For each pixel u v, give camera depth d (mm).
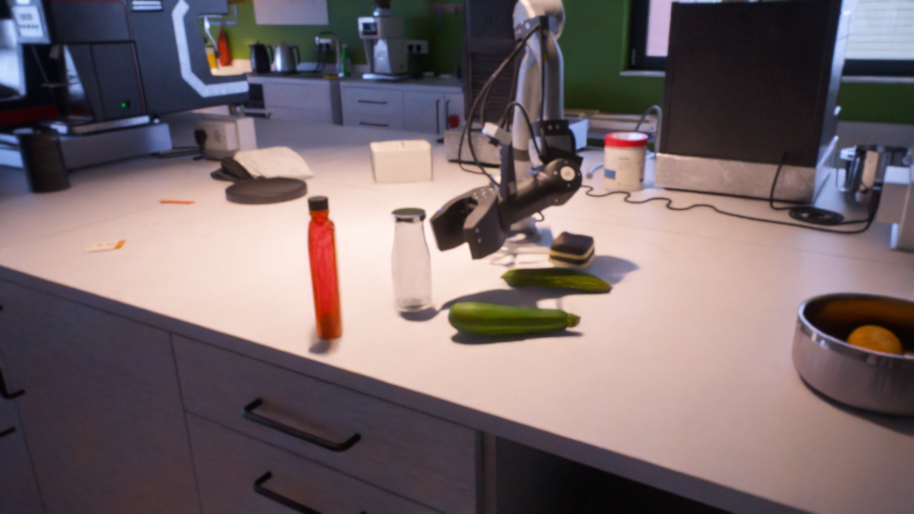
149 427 1319
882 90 3736
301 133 2833
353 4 5283
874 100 3768
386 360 1002
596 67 4479
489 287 1256
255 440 1156
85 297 1280
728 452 787
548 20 1192
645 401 889
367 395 984
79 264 1403
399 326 1108
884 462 768
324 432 1058
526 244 1438
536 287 1252
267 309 1179
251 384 1115
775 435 817
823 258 1371
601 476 1351
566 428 835
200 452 1254
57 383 1454
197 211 1758
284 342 1061
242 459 1193
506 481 965
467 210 1179
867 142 3759
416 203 1801
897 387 820
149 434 1327
